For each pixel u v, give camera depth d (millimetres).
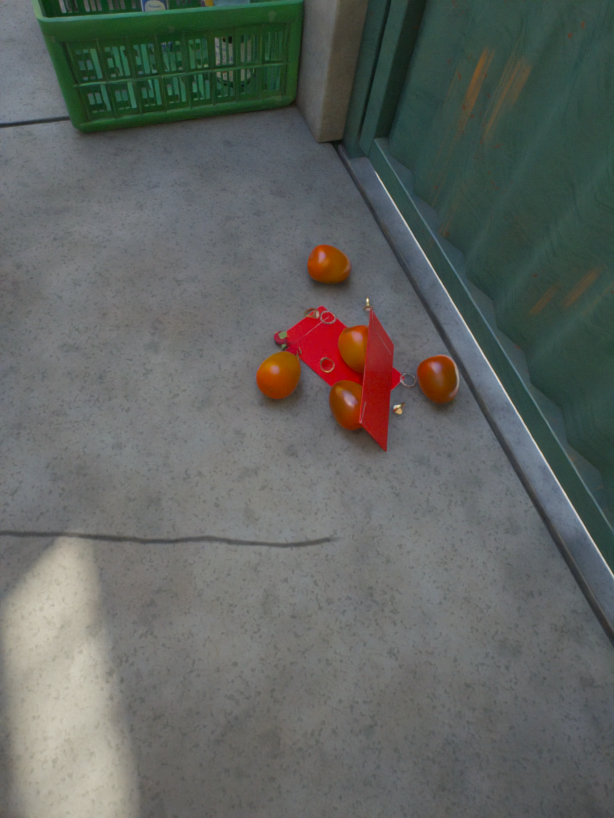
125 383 665
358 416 627
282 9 792
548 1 477
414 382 708
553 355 592
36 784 476
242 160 871
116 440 630
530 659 567
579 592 605
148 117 866
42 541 569
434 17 626
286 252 790
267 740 509
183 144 874
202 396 668
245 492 618
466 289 696
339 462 647
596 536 588
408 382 709
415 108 719
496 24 550
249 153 881
